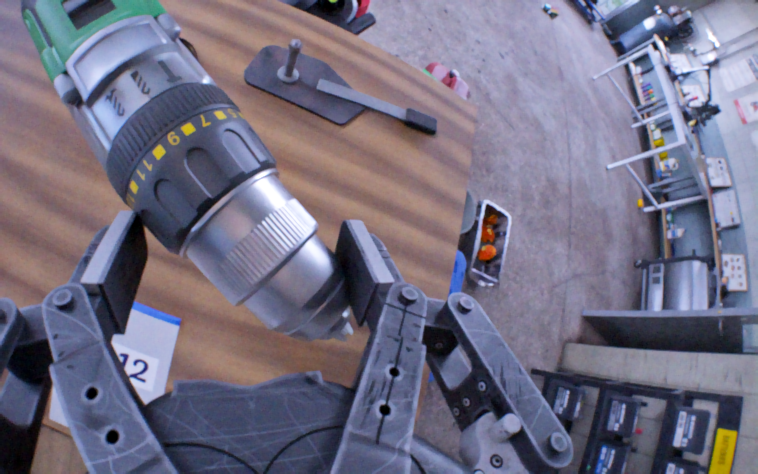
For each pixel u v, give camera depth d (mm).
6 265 164
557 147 2084
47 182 196
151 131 70
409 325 75
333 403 52
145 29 71
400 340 64
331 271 100
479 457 54
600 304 2035
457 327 81
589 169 2293
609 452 979
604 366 1412
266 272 85
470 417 71
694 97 2663
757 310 788
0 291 156
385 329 72
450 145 419
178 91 76
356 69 375
